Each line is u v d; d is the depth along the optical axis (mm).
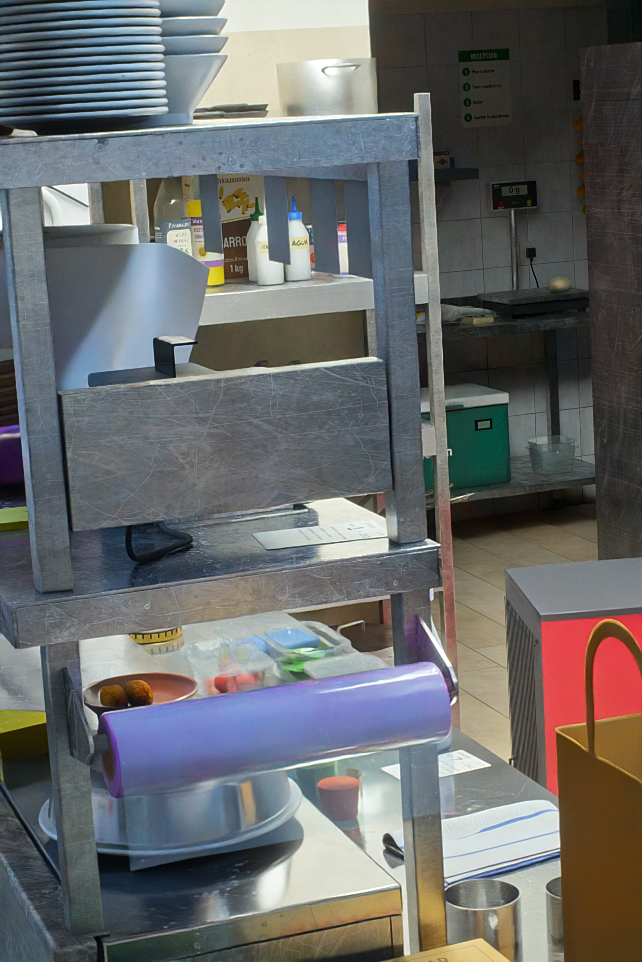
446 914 2017
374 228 1786
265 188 2191
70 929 1781
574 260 8136
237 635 3241
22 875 1929
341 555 1798
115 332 2529
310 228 4900
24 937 1937
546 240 8079
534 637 4160
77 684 1743
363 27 5061
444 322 7472
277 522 1954
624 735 1913
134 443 1726
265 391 1759
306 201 5083
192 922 1802
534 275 8054
